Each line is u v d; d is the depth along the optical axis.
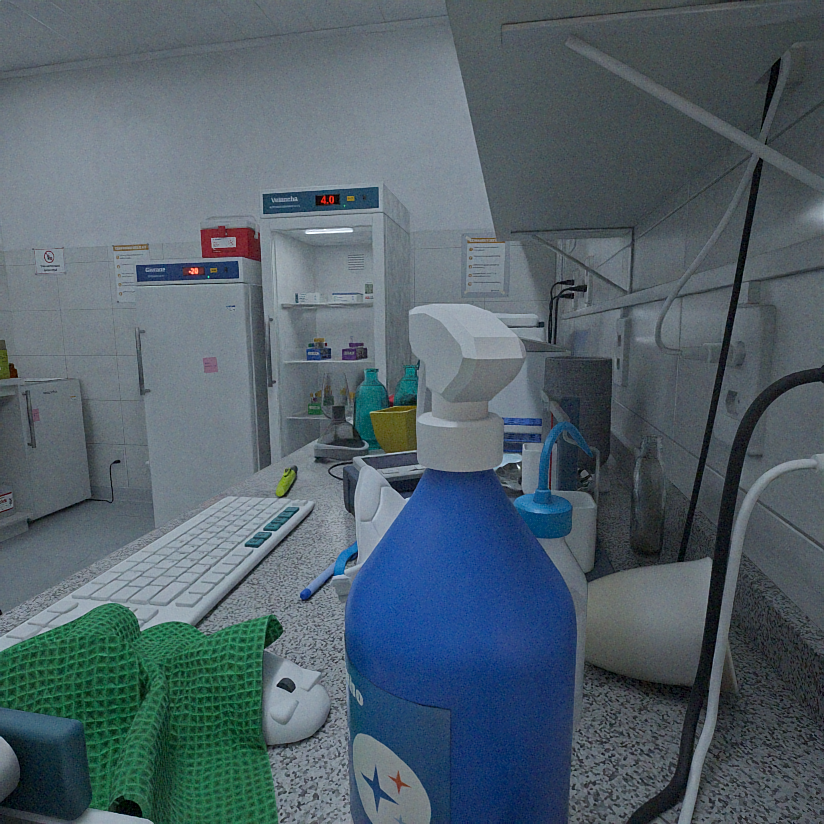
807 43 0.378
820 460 0.257
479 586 0.189
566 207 0.788
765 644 0.390
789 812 0.265
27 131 3.352
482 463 0.202
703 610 0.324
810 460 0.260
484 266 2.954
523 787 0.190
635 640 0.341
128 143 3.238
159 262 2.601
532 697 0.186
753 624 0.411
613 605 0.356
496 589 0.190
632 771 0.292
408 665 0.184
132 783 0.223
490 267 2.949
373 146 2.972
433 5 2.689
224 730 0.307
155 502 2.808
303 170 3.065
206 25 2.841
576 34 0.315
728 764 0.296
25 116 3.339
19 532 3.020
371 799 0.204
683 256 0.660
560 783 0.205
